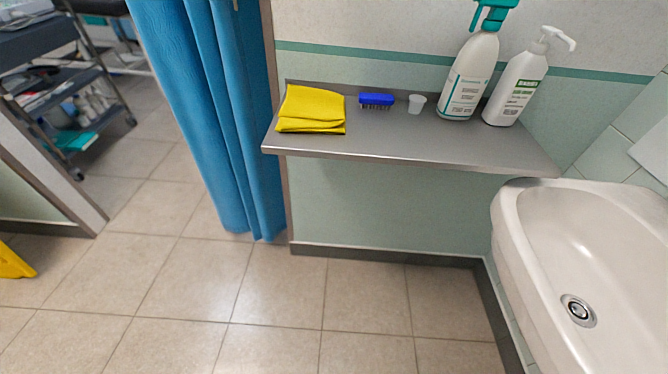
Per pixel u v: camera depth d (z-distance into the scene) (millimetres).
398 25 580
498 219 533
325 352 1044
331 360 1027
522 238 478
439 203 1003
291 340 1065
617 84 650
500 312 1101
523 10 550
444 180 914
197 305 1132
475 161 534
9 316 1050
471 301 1235
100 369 954
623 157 686
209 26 619
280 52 633
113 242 1311
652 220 536
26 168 1000
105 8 1687
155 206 1487
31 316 1056
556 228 651
